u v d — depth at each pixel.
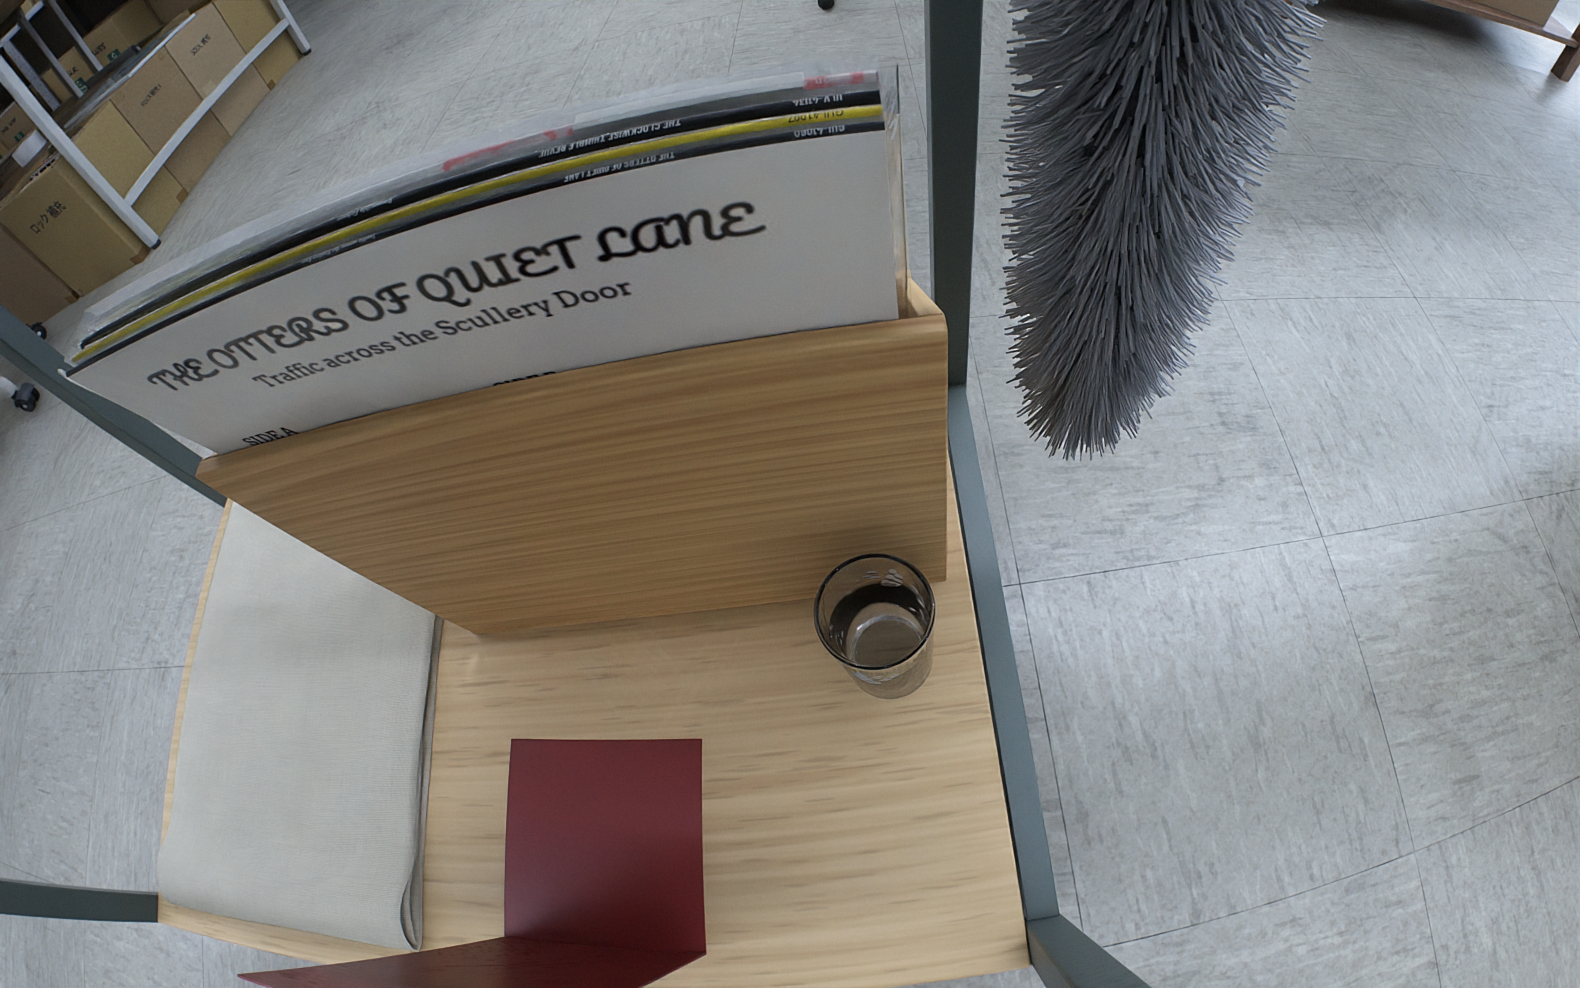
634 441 0.241
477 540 0.289
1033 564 0.576
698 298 0.190
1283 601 0.560
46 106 1.315
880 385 0.235
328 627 0.400
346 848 0.329
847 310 0.210
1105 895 0.456
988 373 0.665
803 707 0.395
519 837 0.350
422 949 0.312
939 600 0.425
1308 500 0.604
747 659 0.407
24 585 0.528
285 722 0.365
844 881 0.350
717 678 0.401
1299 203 0.808
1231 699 0.522
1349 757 0.497
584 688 0.396
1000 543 0.584
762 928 0.336
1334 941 0.431
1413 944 0.423
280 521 0.238
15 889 0.166
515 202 0.136
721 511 0.302
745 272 0.183
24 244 0.668
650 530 0.308
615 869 0.346
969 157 0.332
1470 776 0.483
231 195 0.942
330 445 0.201
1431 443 0.637
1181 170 0.173
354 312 0.153
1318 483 0.613
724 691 0.398
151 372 0.139
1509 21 1.052
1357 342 0.697
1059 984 0.237
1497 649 0.534
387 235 0.132
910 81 0.921
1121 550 0.581
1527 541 0.585
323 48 1.287
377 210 0.136
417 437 0.211
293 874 0.308
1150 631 0.549
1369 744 0.501
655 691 0.397
